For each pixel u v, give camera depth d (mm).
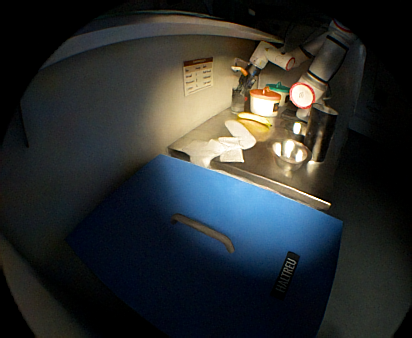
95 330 386
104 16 122
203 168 601
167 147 718
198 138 756
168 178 572
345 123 1089
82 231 437
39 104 248
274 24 727
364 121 2669
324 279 348
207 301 334
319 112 518
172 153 725
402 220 1539
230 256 399
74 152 394
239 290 348
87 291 568
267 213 476
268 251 404
